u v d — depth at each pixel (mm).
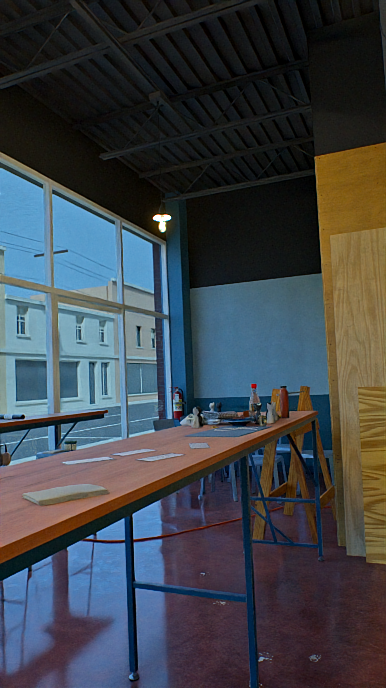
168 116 5585
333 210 4066
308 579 3315
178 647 2528
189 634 2655
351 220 4008
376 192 3945
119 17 4027
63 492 1154
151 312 7109
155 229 7379
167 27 3484
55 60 3772
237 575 3438
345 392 3866
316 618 2770
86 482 1343
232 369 7526
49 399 5038
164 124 5756
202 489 5691
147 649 2521
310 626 2683
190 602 3045
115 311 6256
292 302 7231
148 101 5198
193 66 4708
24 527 929
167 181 7375
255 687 2046
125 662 2409
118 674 2309
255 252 7478
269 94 5230
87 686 2224
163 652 2486
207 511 5174
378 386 3762
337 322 3949
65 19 3968
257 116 4779
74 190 5565
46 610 3011
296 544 3714
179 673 2298
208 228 7785
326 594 3072
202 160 6645
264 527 4145
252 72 4839
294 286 7231
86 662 2421
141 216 6999
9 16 3956
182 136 5044
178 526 4677
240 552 3897
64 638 2664
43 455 4352
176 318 7587
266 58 4632
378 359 3801
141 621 2825
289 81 5011
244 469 2110
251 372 7412
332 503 4661
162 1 3825
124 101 5247
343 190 4043
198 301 7789
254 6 3921
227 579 3376
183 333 7531
